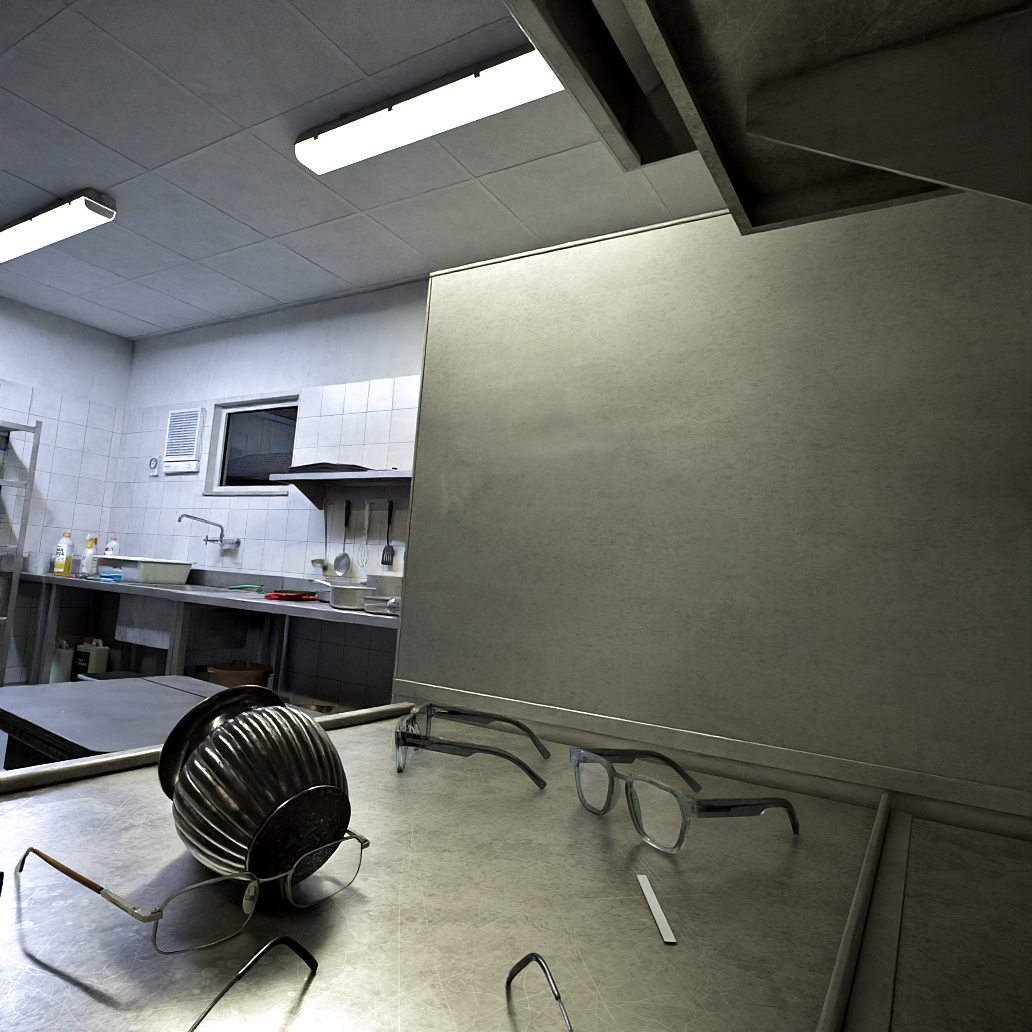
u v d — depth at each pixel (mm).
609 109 1522
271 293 3991
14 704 1340
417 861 431
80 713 1305
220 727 393
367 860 427
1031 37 349
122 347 5007
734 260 759
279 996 287
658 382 787
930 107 369
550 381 862
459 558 900
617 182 2653
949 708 605
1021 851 531
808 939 368
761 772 678
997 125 352
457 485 917
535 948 339
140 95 2352
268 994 288
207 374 4554
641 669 754
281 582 3891
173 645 3372
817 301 708
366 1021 275
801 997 314
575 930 359
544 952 336
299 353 4101
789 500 697
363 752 679
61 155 2745
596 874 431
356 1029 270
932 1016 306
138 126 2523
